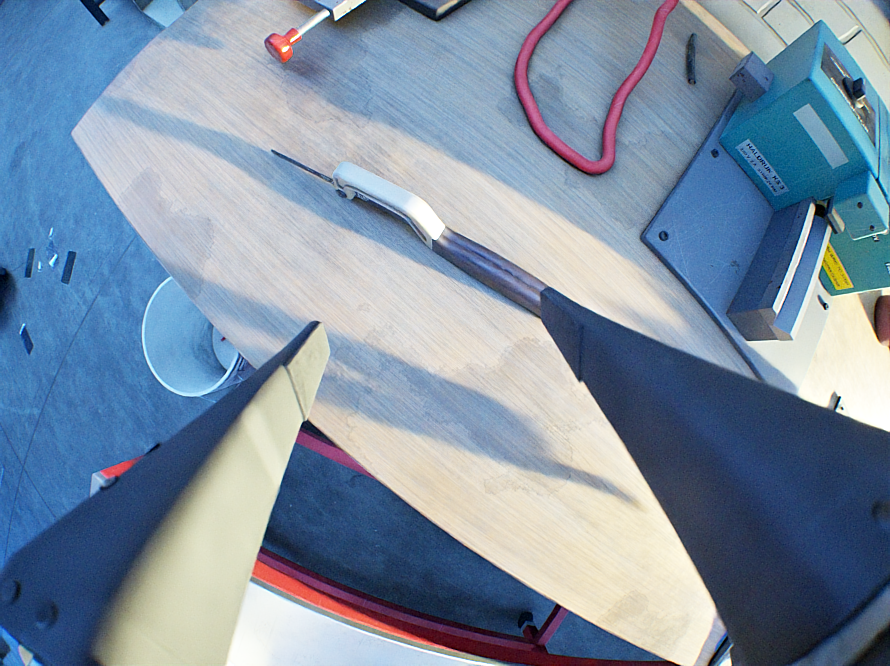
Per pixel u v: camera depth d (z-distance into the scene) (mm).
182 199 316
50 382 1089
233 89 326
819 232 289
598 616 322
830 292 350
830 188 261
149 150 316
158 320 861
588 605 322
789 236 298
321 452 979
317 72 334
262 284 319
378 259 327
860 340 374
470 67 346
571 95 352
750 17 354
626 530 330
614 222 346
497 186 339
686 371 61
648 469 64
